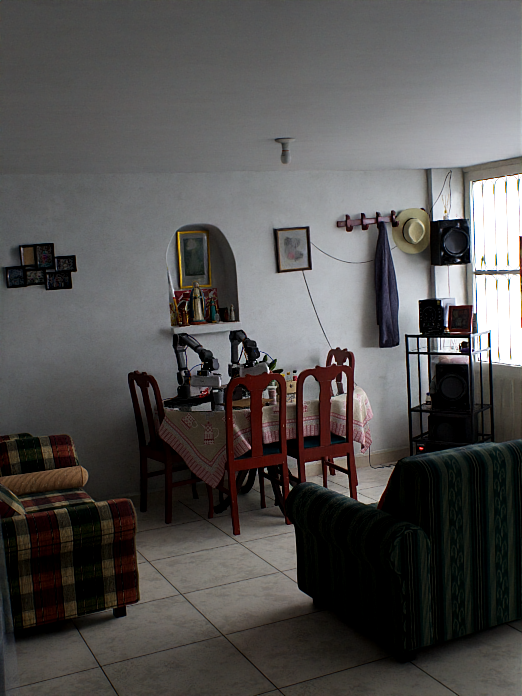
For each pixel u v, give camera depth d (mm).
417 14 2338
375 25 2426
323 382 5504
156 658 3734
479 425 7118
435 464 3516
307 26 2395
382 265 6651
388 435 6935
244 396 5920
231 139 4559
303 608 4173
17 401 5684
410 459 3688
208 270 6387
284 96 3422
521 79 3354
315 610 4141
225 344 6280
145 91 3164
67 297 5774
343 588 3842
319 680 3458
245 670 3578
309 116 3952
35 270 5654
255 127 4189
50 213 5688
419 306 6636
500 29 2554
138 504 6077
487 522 3635
